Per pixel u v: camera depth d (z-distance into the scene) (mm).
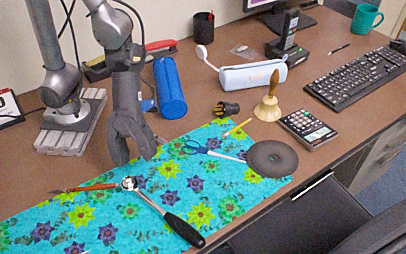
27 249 667
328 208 1046
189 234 659
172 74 983
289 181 788
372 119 950
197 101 1005
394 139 1200
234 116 958
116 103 702
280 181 788
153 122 939
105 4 631
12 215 727
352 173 1222
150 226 704
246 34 1297
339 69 1088
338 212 1034
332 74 1069
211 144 873
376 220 567
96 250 666
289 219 1026
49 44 717
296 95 1027
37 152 858
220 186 778
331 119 949
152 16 1140
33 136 899
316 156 850
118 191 767
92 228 700
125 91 695
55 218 717
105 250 666
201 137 892
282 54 1123
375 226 543
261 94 1030
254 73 1006
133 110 705
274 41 1142
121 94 696
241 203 745
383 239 542
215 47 1228
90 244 675
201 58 1160
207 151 852
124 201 748
